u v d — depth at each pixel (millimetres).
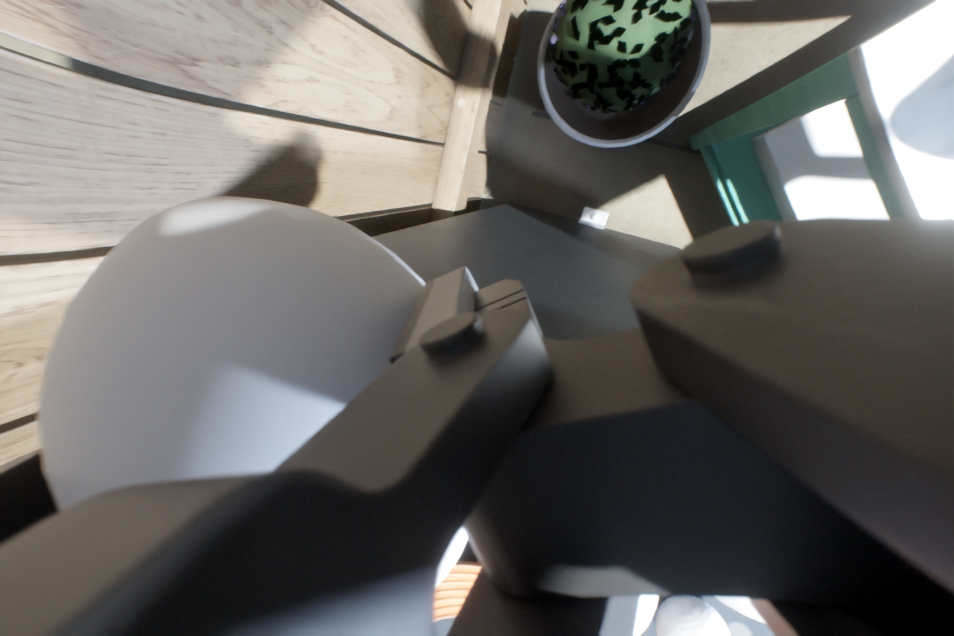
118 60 315
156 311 64
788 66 1084
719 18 1091
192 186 387
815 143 895
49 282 315
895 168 392
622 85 707
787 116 526
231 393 61
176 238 71
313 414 62
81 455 64
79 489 64
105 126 317
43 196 299
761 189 1019
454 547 77
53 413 67
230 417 60
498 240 720
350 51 530
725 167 1025
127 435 61
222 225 73
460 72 848
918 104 379
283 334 64
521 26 1134
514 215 1043
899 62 376
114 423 62
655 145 1180
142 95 332
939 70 374
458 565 374
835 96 424
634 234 1242
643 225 1232
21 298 306
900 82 378
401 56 640
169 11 336
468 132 870
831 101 433
